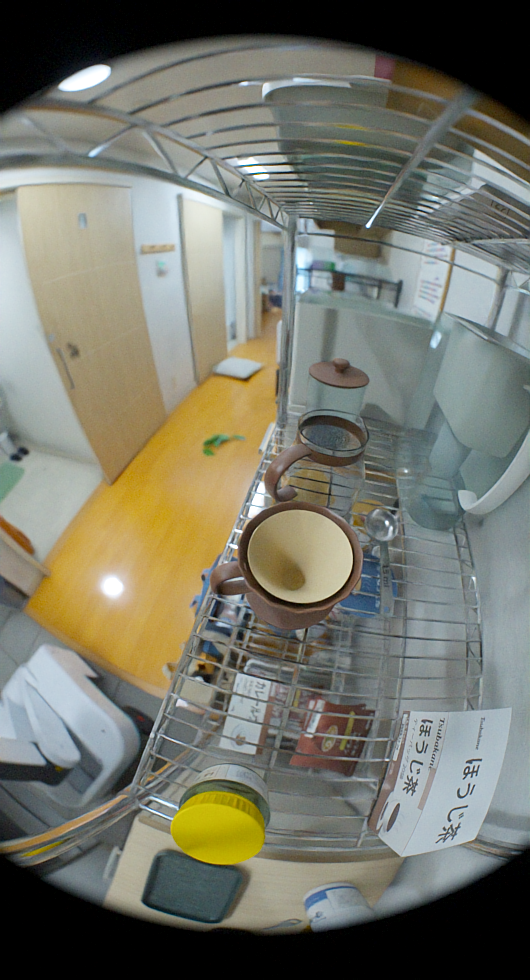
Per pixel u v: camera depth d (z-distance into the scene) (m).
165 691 0.920
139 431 1.972
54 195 0.503
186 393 2.636
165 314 1.906
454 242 0.176
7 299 0.925
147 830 0.110
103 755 0.461
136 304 1.490
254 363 3.027
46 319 0.899
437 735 0.108
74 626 1.081
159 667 1.000
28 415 1.736
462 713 0.109
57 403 1.526
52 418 1.669
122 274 1.247
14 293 0.895
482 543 0.303
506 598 0.219
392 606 0.244
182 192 1.288
